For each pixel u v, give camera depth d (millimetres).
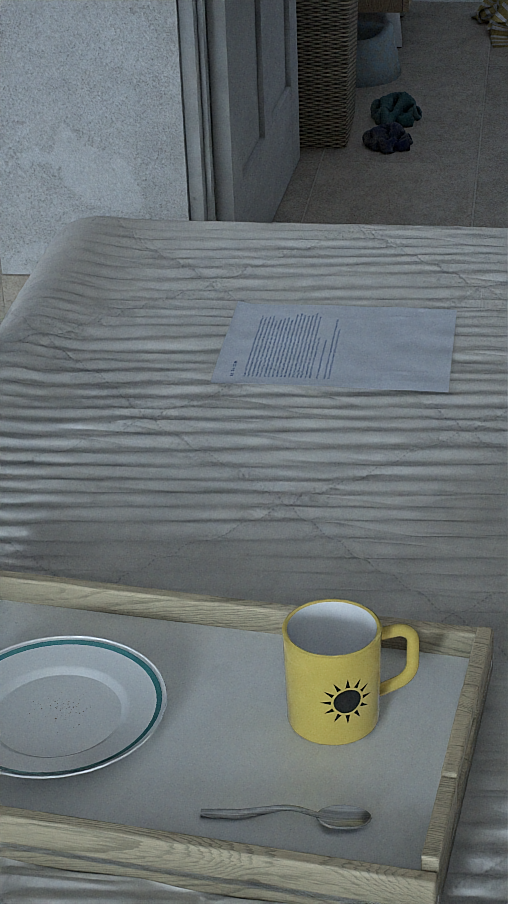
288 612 1543
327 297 2209
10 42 3444
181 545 1719
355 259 2300
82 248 2338
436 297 2198
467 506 1770
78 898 1306
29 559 1708
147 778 1395
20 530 1754
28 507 1790
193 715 1462
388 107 4738
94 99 3480
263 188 4023
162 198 3569
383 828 1335
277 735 1436
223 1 3461
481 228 2386
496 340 2083
